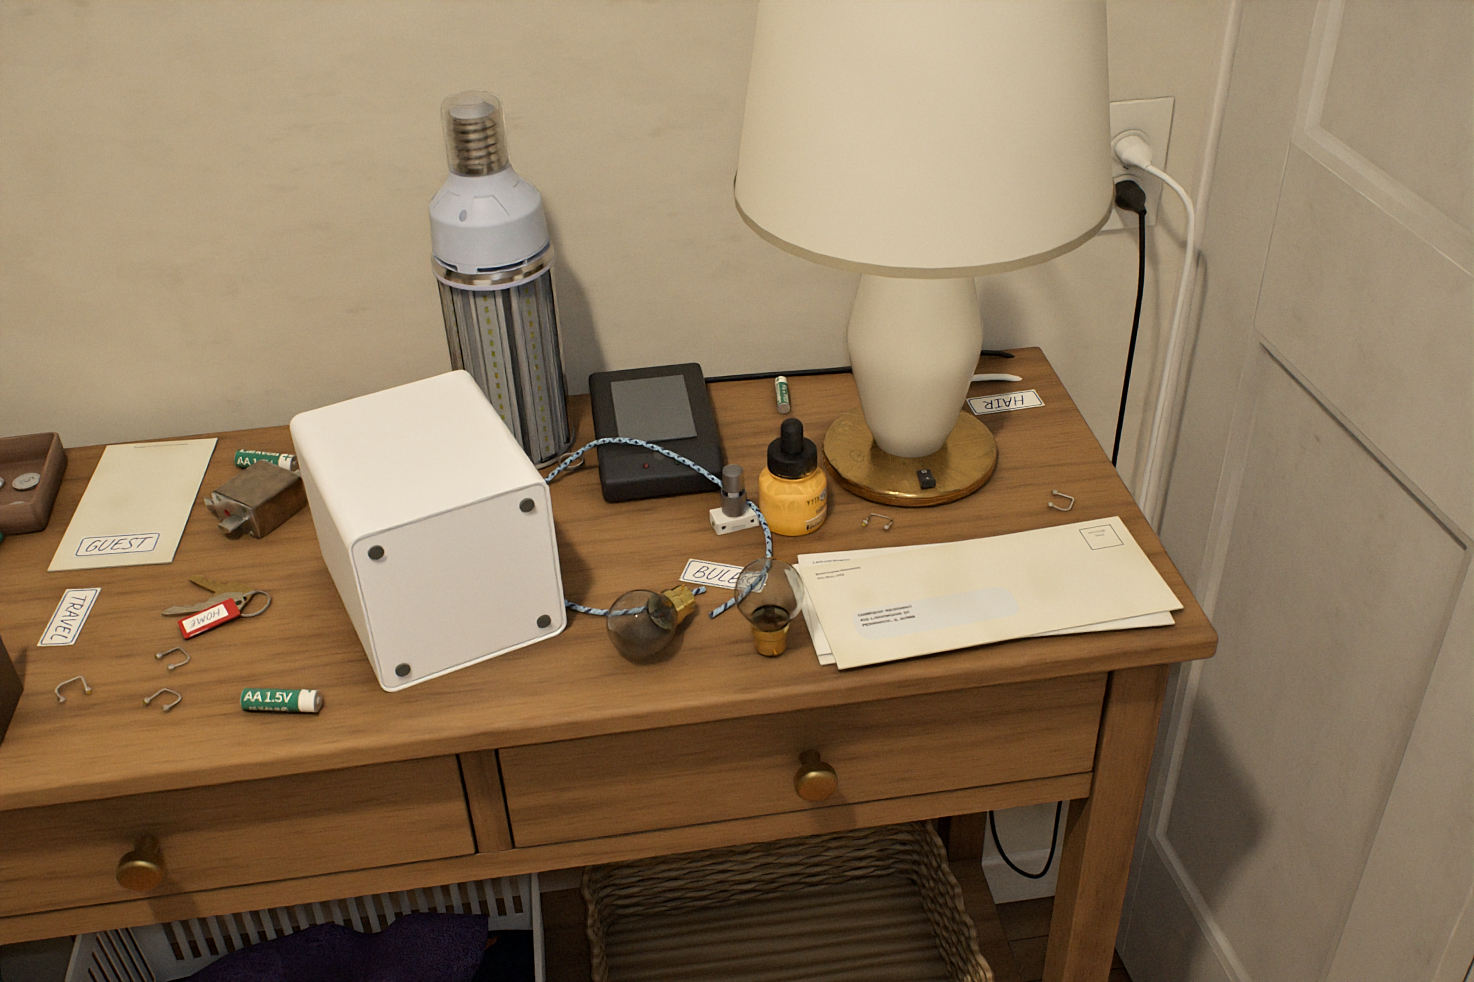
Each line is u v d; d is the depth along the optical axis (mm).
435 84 1096
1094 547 1040
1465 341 929
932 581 1016
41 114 1067
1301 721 1221
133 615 1025
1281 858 1292
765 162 941
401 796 983
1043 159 889
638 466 1102
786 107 908
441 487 915
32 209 1108
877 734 1014
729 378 1245
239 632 1007
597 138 1139
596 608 1015
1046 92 871
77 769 908
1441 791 1027
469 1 1063
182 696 958
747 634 988
